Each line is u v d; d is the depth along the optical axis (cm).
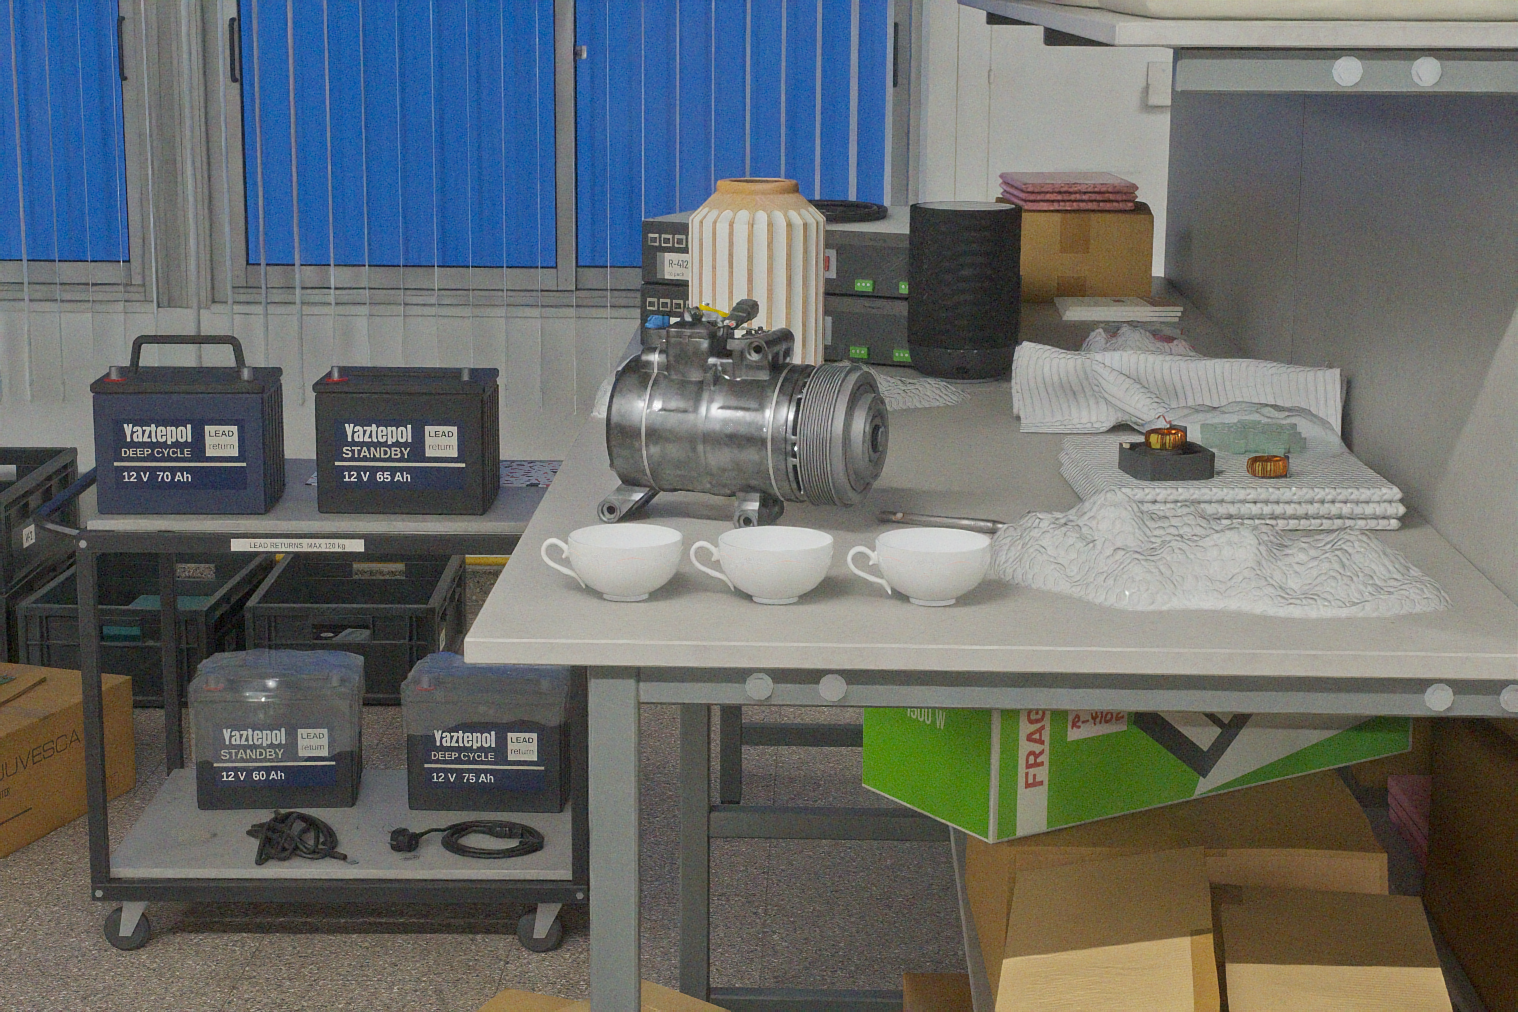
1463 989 284.3
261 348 621.0
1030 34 599.8
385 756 509.3
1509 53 198.8
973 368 339.0
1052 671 208.5
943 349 338.7
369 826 423.2
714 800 483.5
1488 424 234.2
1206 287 410.4
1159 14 208.7
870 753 283.1
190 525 391.7
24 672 486.5
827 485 243.1
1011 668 208.6
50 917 422.4
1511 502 226.0
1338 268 304.1
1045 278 423.6
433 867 404.1
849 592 226.0
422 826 423.4
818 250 290.7
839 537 247.9
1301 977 236.3
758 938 414.8
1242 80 199.9
